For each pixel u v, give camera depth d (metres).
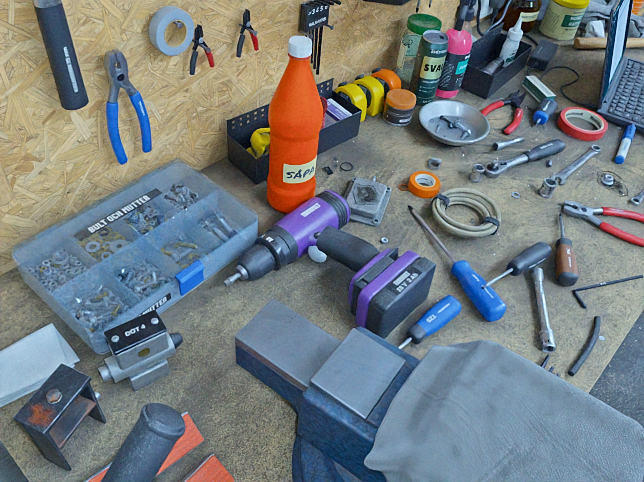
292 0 0.912
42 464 0.609
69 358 0.688
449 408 0.464
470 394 0.475
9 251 0.774
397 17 1.173
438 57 1.083
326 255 0.827
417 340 0.745
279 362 0.571
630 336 1.952
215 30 0.827
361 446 0.513
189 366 0.706
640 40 1.416
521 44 1.296
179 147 0.907
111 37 0.708
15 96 0.658
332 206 0.850
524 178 1.032
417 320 0.787
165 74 0.804
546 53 1.322
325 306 0.790
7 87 0.645
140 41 0.742
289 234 0.803
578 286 0.858
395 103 1.076
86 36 0.682
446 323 0.774
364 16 1.084
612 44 1.134
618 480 0.433
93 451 0.623
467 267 0.832
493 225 0.903
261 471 0.624
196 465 0.617
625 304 0.841
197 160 0.957
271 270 0.827
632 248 0.927
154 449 0.394
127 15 0.707
